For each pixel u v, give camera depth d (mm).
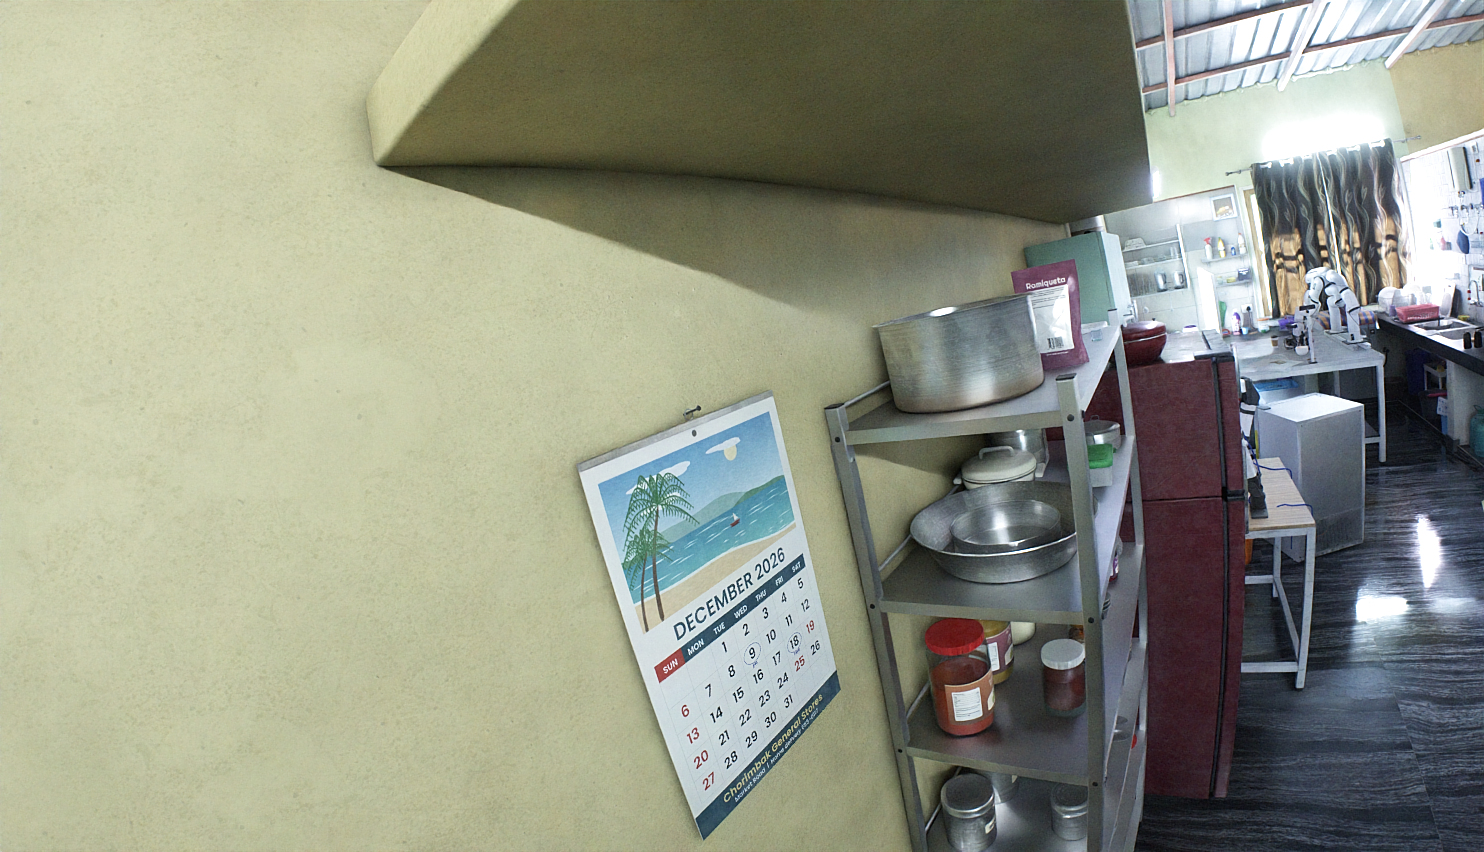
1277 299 5039
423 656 447
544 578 549
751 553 772
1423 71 3585
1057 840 992
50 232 259
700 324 758
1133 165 1400
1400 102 3831
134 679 278
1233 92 4880
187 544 323
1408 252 4082
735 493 761
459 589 482
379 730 407
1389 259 4265
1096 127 910
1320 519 2591
